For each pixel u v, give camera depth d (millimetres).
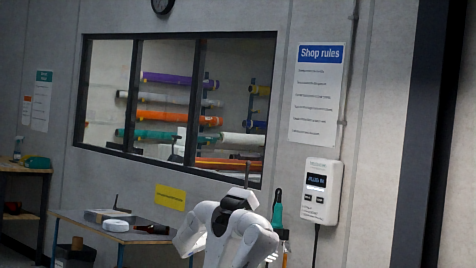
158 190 6234
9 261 7839
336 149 4686
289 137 5056
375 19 4545
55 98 7827
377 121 4486
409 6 4353
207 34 5883
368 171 4517
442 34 3996
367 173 4522
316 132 4863
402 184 4141
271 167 5186
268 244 3083
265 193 5217
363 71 4591
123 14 6855
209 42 10999
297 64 5038
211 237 3314
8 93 8795
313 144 4878
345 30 4729
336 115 4737
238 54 11284
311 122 4904
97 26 7220
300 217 4783
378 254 4420
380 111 4473
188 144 6001
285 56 5140
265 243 3075
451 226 4046
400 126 4352
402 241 4117
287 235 5002
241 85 11359
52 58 7940
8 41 8890
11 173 7556
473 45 4008
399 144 4350
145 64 10478
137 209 6475
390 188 4381
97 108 10151
